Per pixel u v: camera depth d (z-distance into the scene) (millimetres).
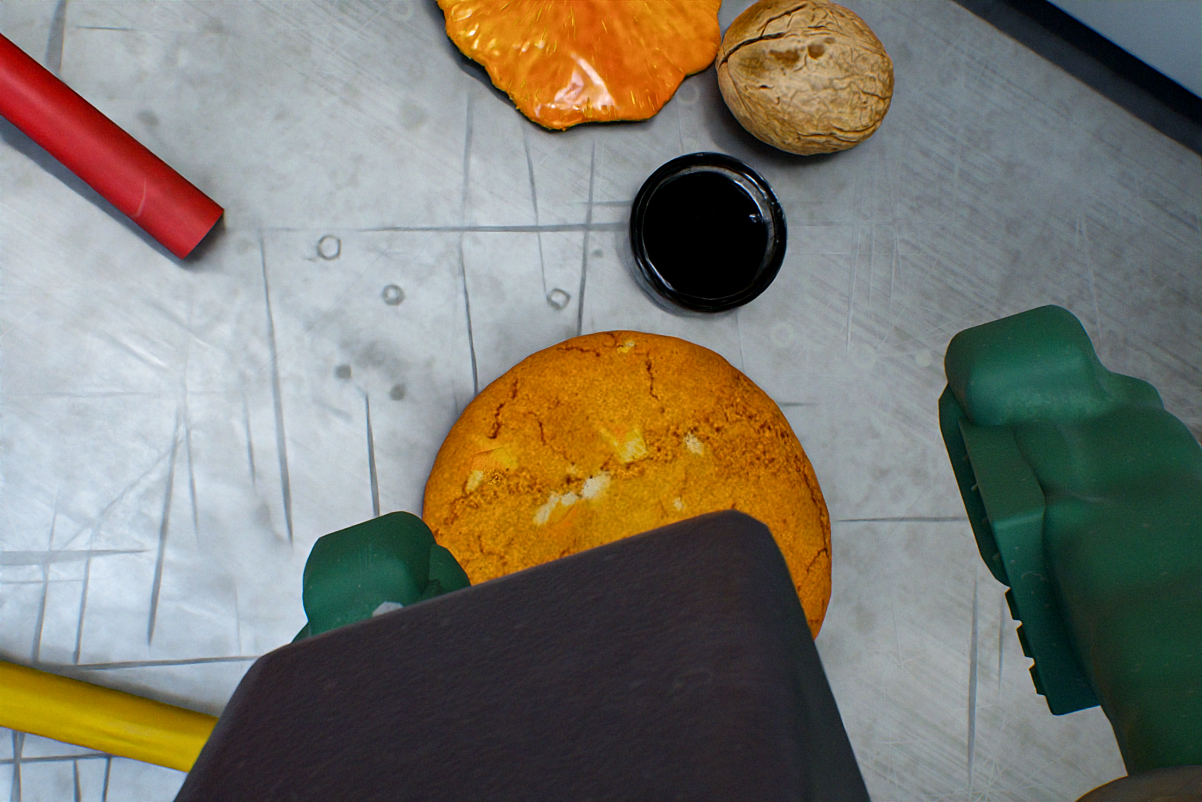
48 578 334
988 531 160
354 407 348
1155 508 148
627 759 66
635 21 361
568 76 357
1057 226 380
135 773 333
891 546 365
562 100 358
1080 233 381
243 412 344
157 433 341
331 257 351
